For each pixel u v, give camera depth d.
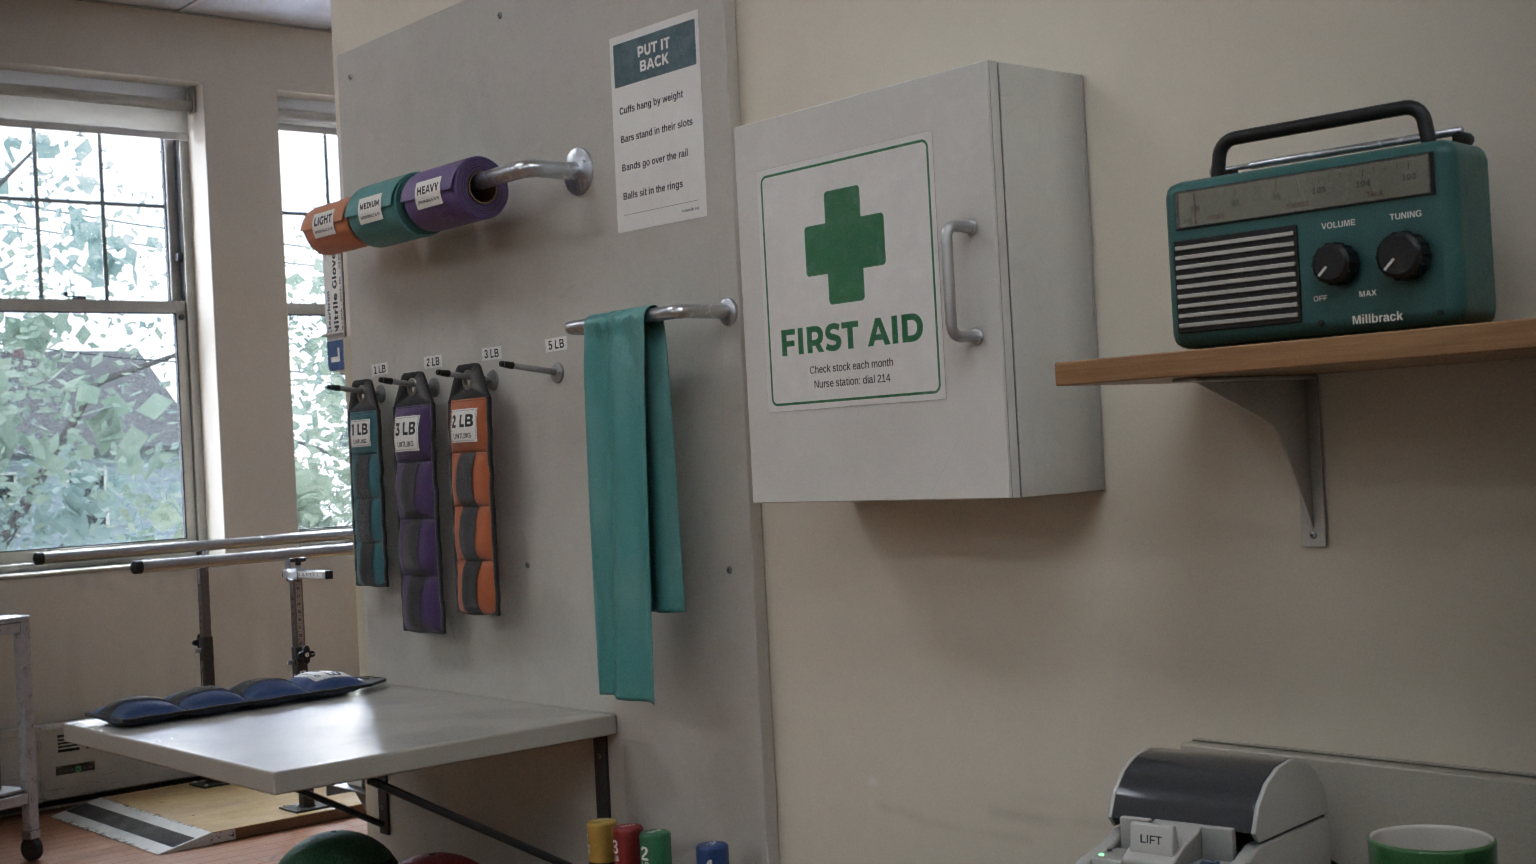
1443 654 1.354
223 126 6.597
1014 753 1.687
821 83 1.862
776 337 1.727
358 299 2.605
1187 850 1.286
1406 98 1.363
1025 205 1.536
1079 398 1.573
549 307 2.227
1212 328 1.337
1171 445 1.539
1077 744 1.629
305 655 5.606
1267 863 1.292
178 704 2.321
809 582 1.901
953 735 1.747
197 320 6.650
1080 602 1.621
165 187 6.663
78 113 6.354
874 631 1.827
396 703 2.345
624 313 1.975
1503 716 1.320
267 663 6.617
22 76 6.230
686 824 2.047
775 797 1.950
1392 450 1.381
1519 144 1.297
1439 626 1.356
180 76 6.496
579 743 2.207
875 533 1.822
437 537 2.379
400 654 2.543
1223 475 1.500
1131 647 1.579
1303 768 1.343
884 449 1.619
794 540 1.917
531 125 2.245
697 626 2.020
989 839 1.715
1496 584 1.321
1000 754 1.701
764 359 1.742
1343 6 1.401
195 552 6.610
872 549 1.826
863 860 1.851
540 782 2.277
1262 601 1.475
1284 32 1.442
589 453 2.029
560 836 2.246
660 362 1.960
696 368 2.007
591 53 2.141
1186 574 1.531
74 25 6.247
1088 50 1.594
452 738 2.017
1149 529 1.560
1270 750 1.462
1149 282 1.551
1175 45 1.523
